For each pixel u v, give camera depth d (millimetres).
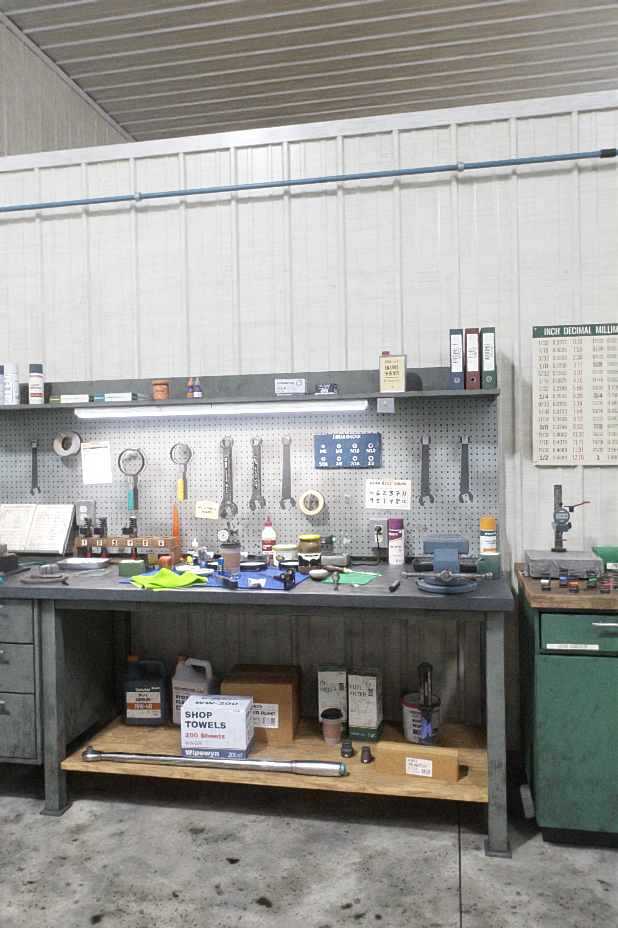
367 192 3225
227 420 3314
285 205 3281
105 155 3450
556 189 3062
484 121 3112
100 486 3445
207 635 3404
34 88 6247
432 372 3130
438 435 3125
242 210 3341
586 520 3062
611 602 2369
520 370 3101
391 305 3212
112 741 2984
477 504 3097
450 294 3160
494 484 3082
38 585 2748
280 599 2530
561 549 2837
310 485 3242
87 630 3123
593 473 3054
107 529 3276
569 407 3048
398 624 3228
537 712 2441
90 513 3410
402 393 2941
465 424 3102
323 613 2556
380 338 3220
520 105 3069
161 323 3429
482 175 3125
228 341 3365
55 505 3449
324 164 3258
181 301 3406
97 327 3495
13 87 5952
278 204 3307
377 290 3223
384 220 3212
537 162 3015
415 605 2437
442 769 2585
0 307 3598
